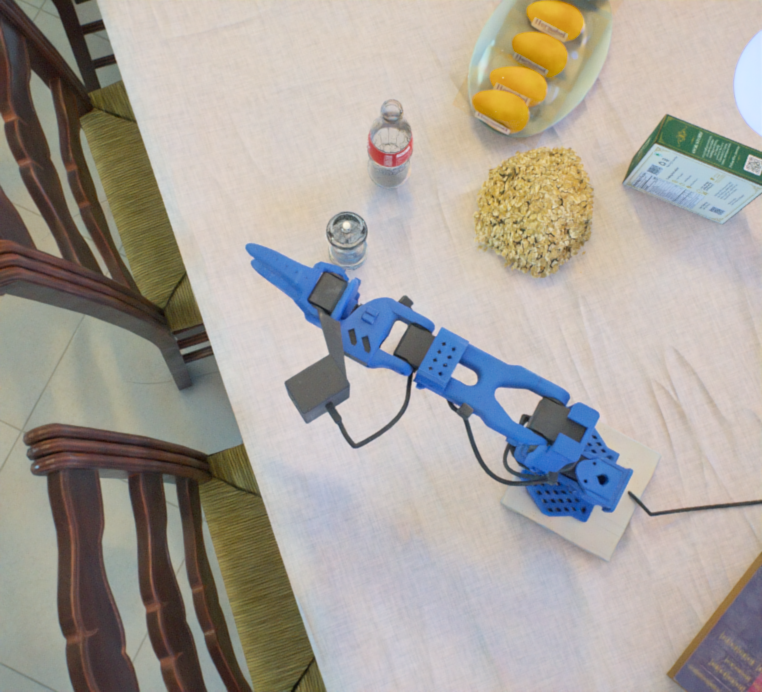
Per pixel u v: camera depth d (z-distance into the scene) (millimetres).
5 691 1733
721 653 1003
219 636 1199
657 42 1151
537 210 1050
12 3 1196
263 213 1099
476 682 1016
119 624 917
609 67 1145
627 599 1035
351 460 1050
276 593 1321
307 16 1152
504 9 1138
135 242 1410
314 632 1001
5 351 1844
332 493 1038
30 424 1820
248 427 1038
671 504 1053
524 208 1058
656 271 1101
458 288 1094
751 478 1059
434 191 1115
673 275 1100
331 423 1056
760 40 1048
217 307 1063
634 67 1145
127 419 1823
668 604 1034
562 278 1098
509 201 1065
